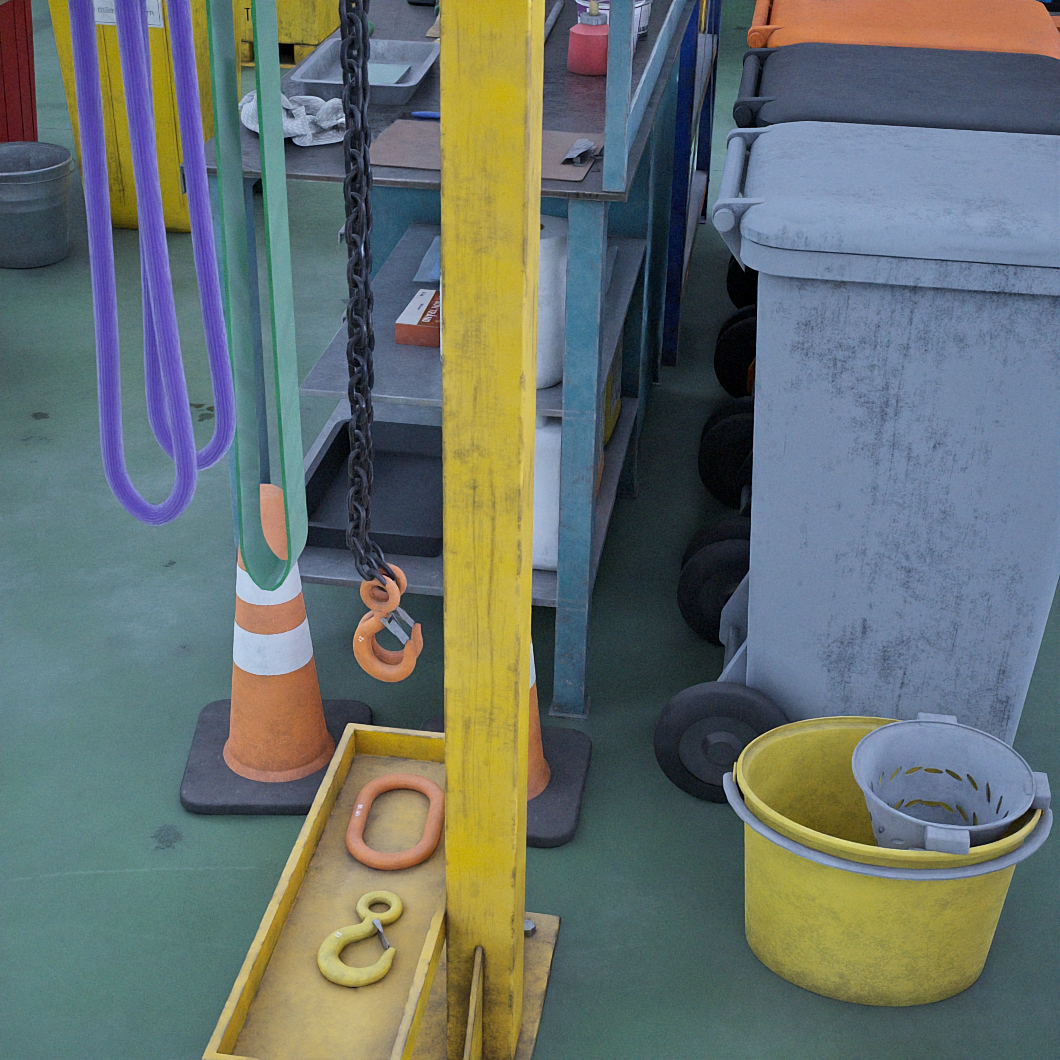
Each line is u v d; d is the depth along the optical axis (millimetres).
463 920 1923
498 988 1964
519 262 1537
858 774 2093
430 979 1867
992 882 2063
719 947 2232
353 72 1808
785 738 2214
